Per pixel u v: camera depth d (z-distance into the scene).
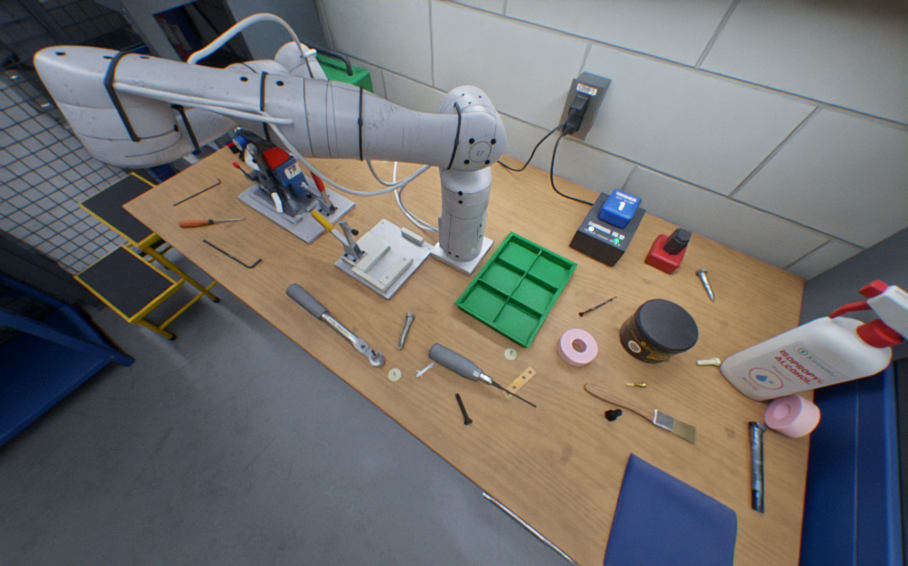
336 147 0.397
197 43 1.239
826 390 0.587
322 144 0.388
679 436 0.535
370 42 0.932
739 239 0.737
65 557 1.147
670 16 0.543
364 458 1.319
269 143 0.376
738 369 0.554
